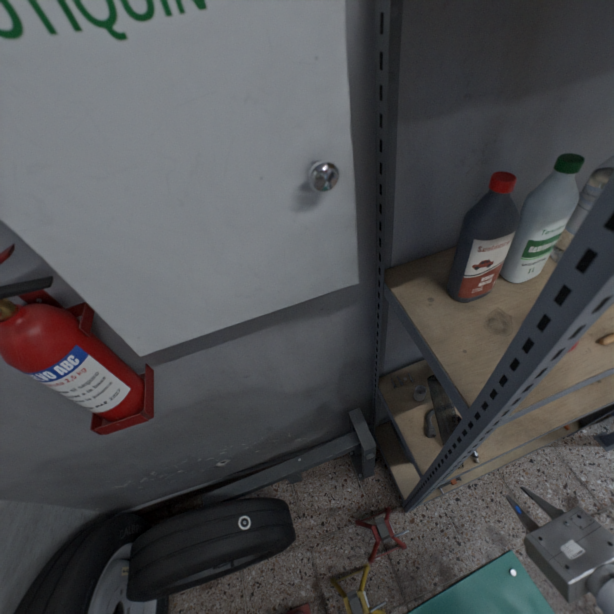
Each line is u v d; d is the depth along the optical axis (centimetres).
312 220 38.7
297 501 135.8
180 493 134.7
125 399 58.8
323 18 24.3
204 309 43.3
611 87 55.4
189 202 32.1
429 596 108.7
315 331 80.2
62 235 29.8
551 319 26.0
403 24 38.3
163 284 38.2
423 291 63.3
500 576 108.9
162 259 35.7
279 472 112.0
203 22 22.2
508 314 56.9
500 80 47.6
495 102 50.1
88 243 31.3
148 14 21.1
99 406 55.4
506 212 45.8
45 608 79.9
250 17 22.9
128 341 42.8
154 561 83.3
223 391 86.6
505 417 42.6
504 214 45.9
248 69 25.2
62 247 30.6
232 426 103.5
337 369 97.6
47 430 74.5
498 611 103.7
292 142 31.1
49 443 78.7
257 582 117.6
